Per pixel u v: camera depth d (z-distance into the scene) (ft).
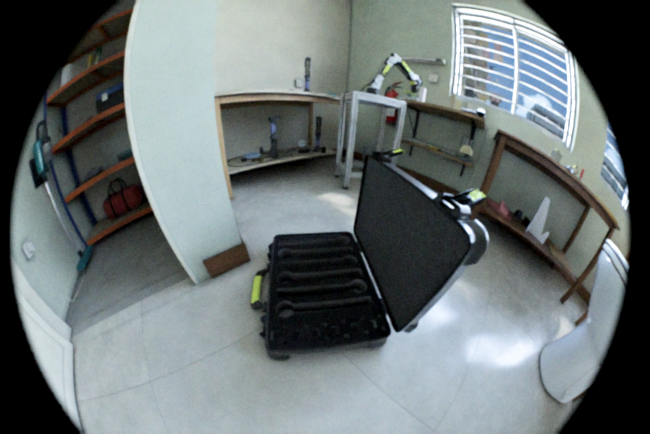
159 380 0.816
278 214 3.234
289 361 1.295
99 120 1.074
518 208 2.866
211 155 1.311
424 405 0.873
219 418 0.746
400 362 1.266
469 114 2.345
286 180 4.694
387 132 5.563
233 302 1.733
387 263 1.560
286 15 2.529
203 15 0.399
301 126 5.723
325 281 1.802
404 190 1.223
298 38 3.385
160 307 1.470
